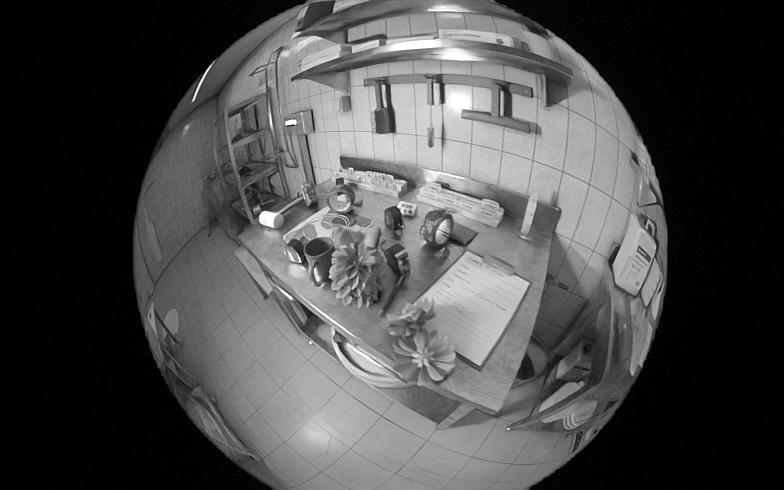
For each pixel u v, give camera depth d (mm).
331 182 1134
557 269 826
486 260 628
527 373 1084
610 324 407
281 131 1381
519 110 578
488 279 588
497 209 776
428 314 435
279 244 759
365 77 805
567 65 288
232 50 420
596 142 437
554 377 902
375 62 721
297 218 884
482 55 478
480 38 328
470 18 363
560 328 961
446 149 846
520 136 638
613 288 497
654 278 292
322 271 585
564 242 745
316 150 1289
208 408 645
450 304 537
